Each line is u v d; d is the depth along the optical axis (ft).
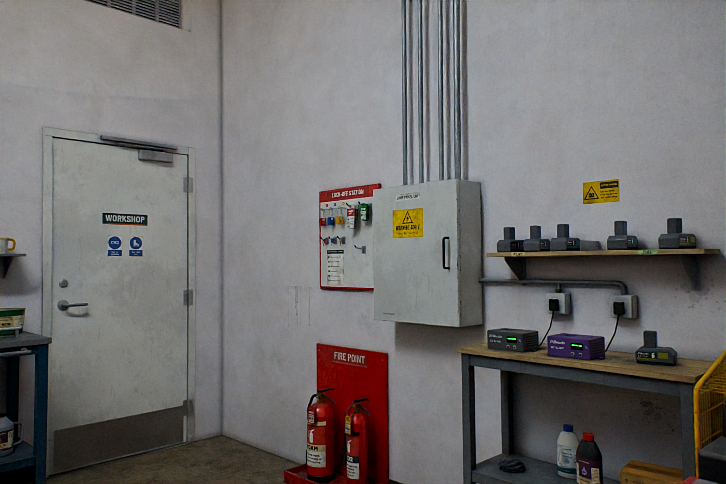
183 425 14.039
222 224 14.866
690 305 7.249
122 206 13.165
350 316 11.502
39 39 12.108
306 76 12.564
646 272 7.610
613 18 7.964
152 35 13.749
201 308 14.420
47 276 12.043
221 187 14.885
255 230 13.837
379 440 10.837
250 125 14.037
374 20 11.145
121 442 13.035
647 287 7.599
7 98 11.683
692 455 6.170
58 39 12.353
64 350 12.277
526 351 7.780
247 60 14.155
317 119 12.290
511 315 8.981
